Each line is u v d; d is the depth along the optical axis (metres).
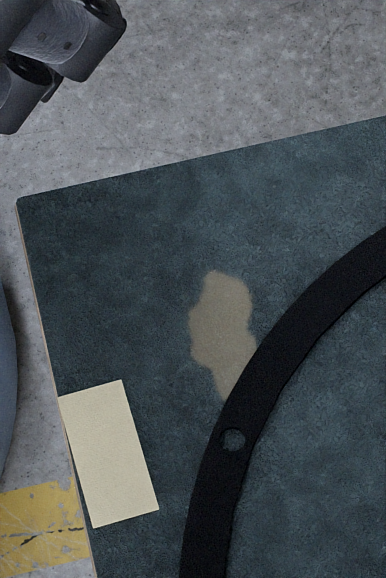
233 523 0.523
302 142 0.571
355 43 1.603
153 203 0.564
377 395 0.537
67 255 0.558
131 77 1.596
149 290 0.552
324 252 0.556
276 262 0.555
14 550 1.430
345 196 0.563
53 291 0.553
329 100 1.581
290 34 1.609
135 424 0.535
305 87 1.587
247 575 0.517
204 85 1.591
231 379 0.540
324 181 0.565
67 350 0.545
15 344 1.464
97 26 0.370
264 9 1.619
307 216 0.561
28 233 0.561
